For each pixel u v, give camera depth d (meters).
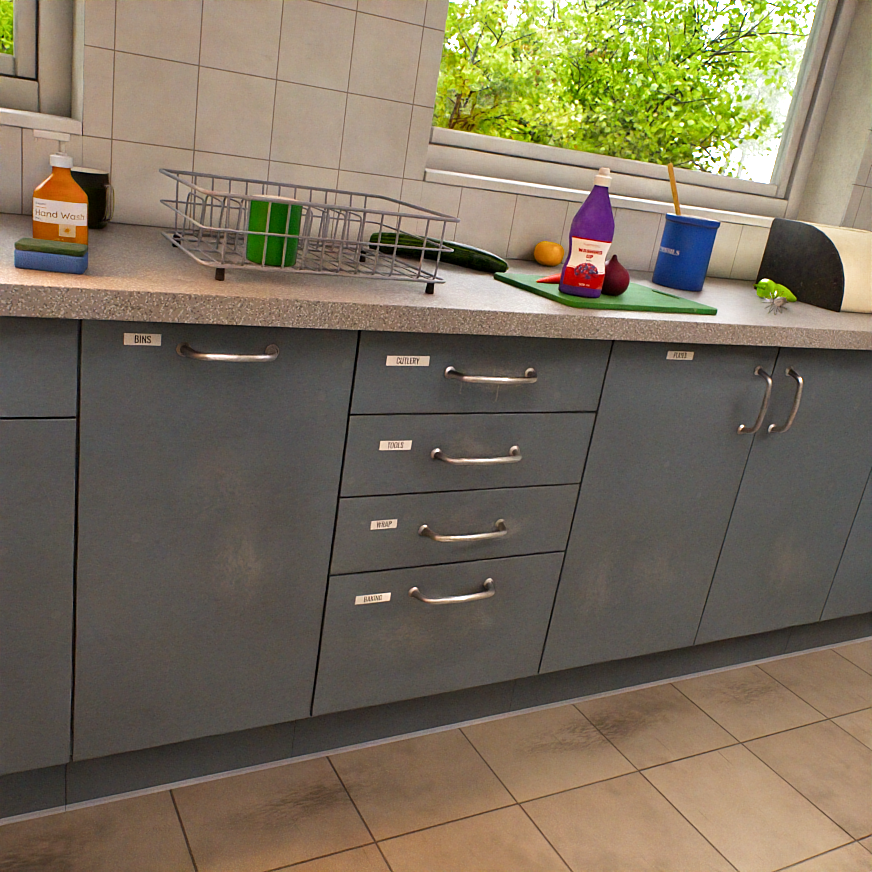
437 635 1.633
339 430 1.376
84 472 1.213
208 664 1.422
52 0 1.616
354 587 1.502
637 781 1.767
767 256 2.240
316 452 1.372
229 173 1.716
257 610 1.428
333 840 1.501
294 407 1.326
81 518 1.235
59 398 1.162
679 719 1.993
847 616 2.404
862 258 2.116
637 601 1.865
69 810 1.475
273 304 1.209
